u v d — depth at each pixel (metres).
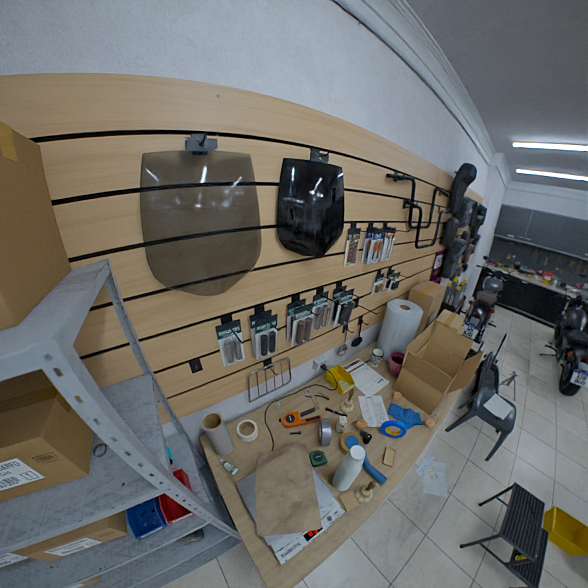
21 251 0.206
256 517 0.569
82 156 0.339
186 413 0.811
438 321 1.412
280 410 1.085
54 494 0.256
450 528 0.910
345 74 0.646
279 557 0.465
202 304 0.689
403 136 0.989
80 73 0.259
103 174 0.385
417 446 0.844
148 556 0.555
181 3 0.296
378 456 0.825
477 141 1.760
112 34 0.261
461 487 1.142
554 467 1.036
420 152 1.143
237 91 0.474
